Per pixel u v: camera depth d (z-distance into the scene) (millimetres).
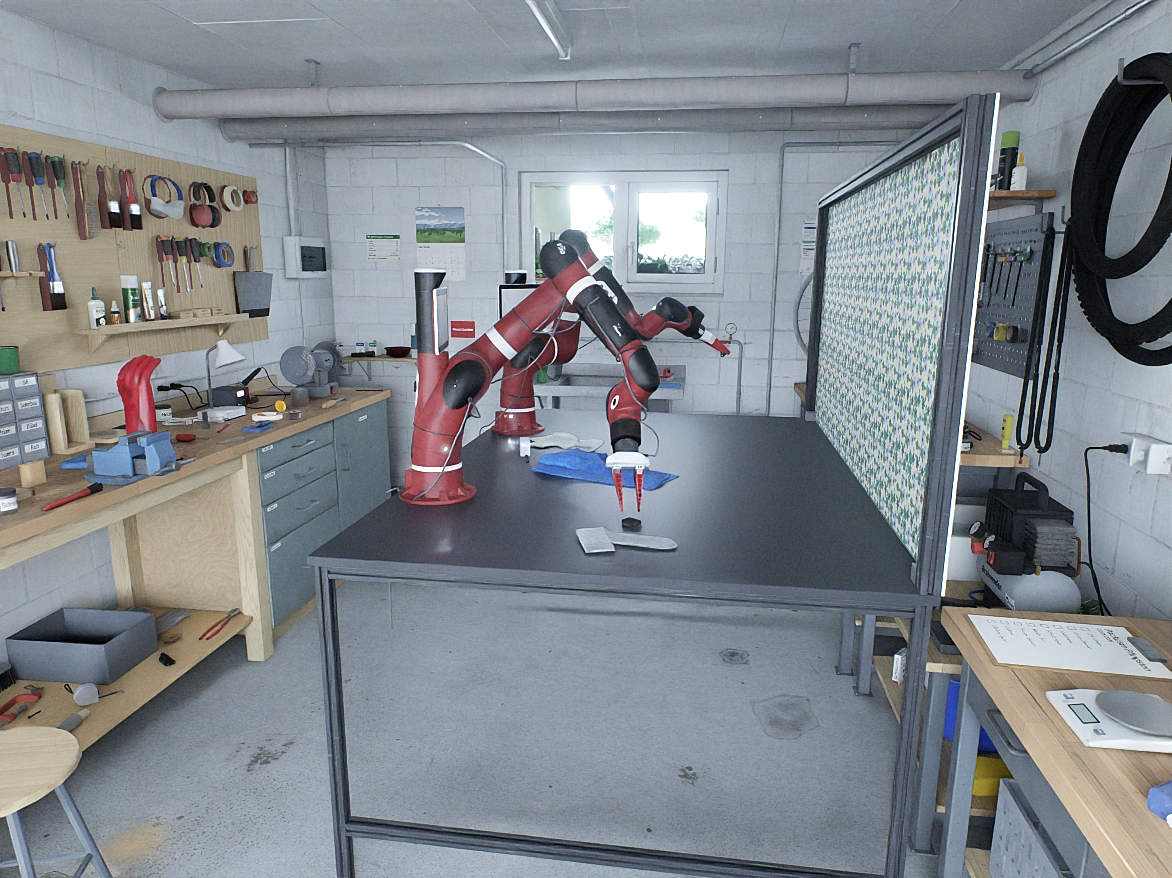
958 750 1658
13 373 2385
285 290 4206
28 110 2582
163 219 3205
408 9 2471
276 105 3100
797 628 3302
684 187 4399
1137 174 2069
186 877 1921
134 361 2579
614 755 2422
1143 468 1895
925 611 1504
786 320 4403
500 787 2267
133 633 2543
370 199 4590
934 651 1934
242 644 3119
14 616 2601
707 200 4413
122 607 3007
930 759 1972
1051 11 2439
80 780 2282
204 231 3469
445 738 2502
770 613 3446
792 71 3186
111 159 2914
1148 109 1926
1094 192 2089
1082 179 2024
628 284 4561
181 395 3396
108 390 2975
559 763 2380
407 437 4872
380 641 3154
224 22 2615
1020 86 2722
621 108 2954
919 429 1673
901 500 1800
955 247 1350
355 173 4569
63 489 2144
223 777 2301
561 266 2008
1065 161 2495
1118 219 2158
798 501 2091
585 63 3094
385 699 2727
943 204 1562
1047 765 1158
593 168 4377
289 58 3055
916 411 1702
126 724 2564
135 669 2543
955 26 2594
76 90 2774
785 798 2230
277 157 4078
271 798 2211
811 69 3153
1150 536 1949
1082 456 2308
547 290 2208
